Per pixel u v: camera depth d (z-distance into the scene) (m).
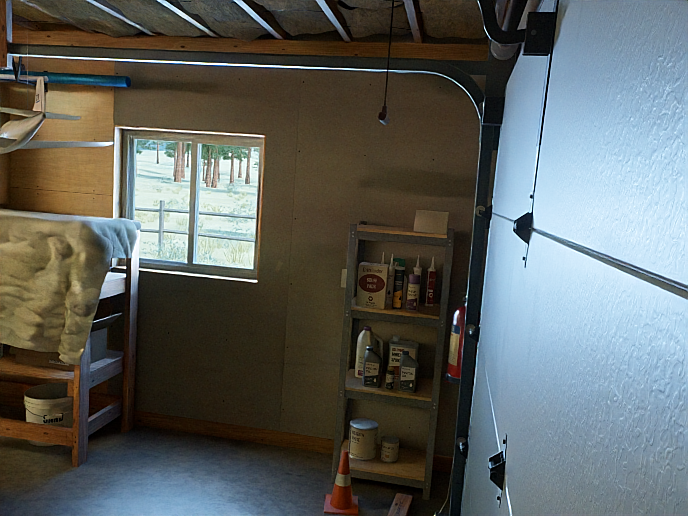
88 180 3.881
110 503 3.048
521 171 1.530
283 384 3.784
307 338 3.720
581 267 0.725
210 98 3.664
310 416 3.774
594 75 0.769
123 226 3.543
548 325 0.916
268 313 3.750
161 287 3.869
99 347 3.684
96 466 3.417
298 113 3.571
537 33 1.198
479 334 2.609
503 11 2.699
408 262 3.546
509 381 1.353
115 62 3.754
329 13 2.915
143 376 3.965
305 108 3.560
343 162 3.553
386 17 2.957
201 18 3.320
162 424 3.978
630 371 0.504
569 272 0.794
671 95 0.474
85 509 2.981
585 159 0.767
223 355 3.840
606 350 0.583
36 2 3.100
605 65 0.713
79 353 3.244
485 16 1.222
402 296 3.304
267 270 3.719
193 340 3.868
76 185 3.901
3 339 3.310
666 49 0.498
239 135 3.736
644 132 0.532
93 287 3.210
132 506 3.034
